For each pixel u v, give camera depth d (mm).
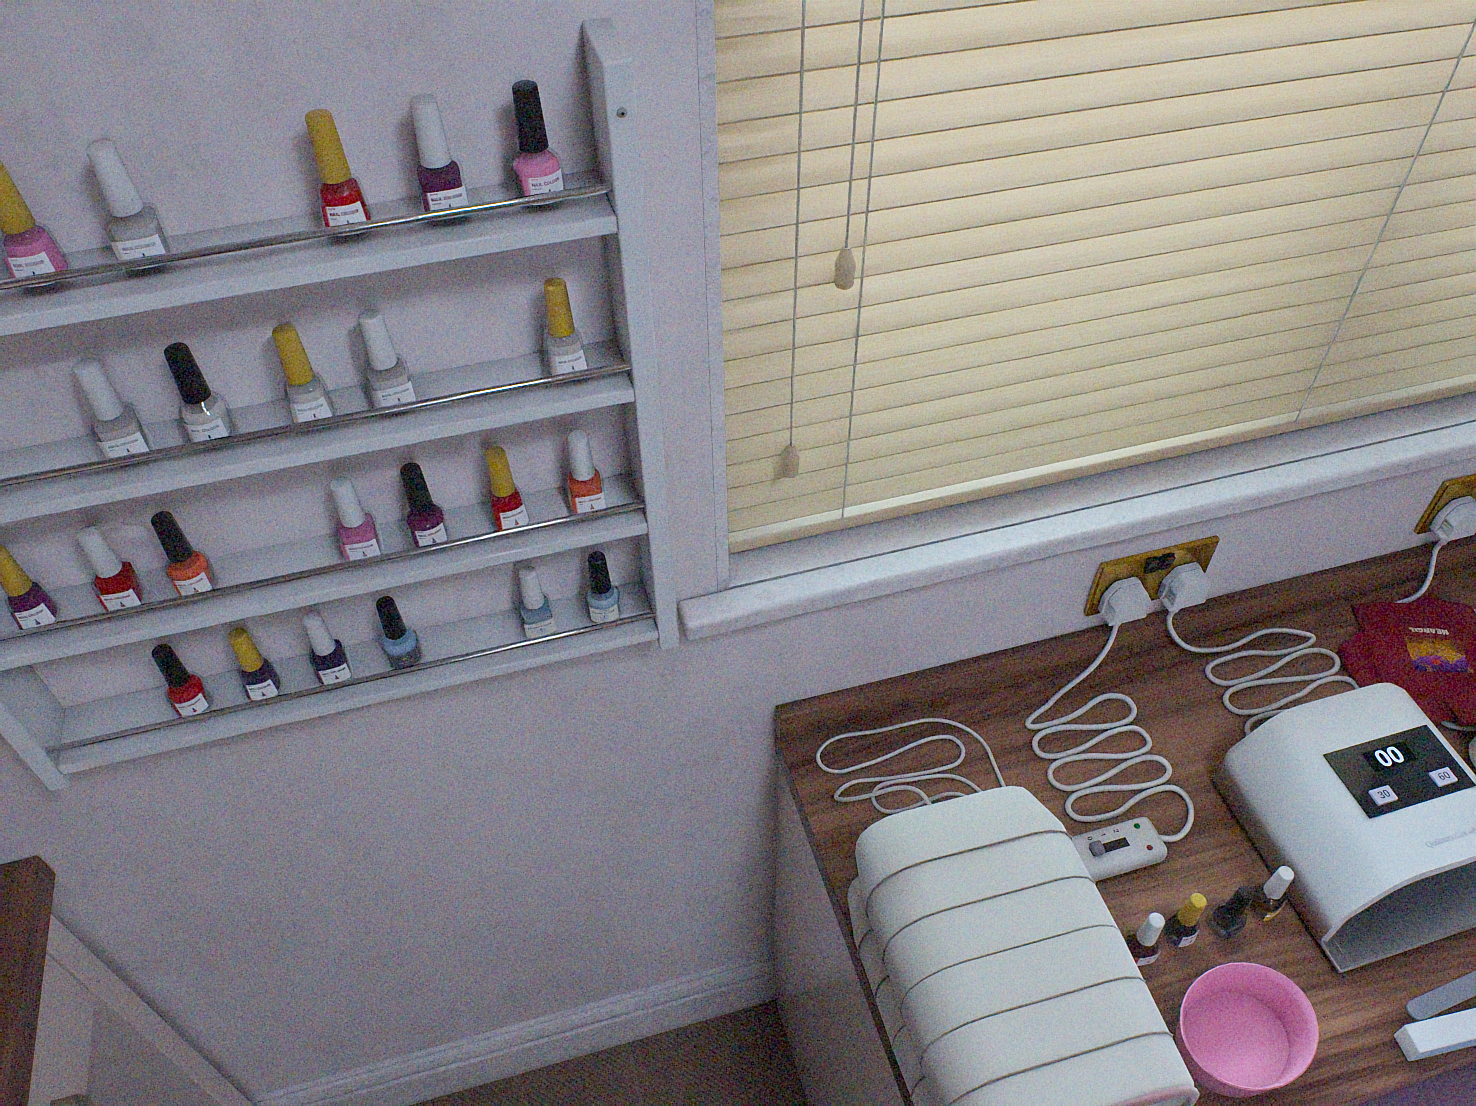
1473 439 1207
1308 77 879
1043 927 909
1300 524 1281
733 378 944
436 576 865
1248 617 1360
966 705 1295
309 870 1215
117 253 638
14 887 1041
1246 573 1324
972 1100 832
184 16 600
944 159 845
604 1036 1735
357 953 1373
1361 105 943
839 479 1069
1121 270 990
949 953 897
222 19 606
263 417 772
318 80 643
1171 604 1264
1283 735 1137
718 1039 1783
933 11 755
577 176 723
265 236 679
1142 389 1107
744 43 757
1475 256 1108
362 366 787
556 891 1401
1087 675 1322
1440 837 1045
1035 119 865
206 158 656
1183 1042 1000
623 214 690
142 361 737
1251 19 854
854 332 941
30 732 866
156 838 1101
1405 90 921
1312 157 954
